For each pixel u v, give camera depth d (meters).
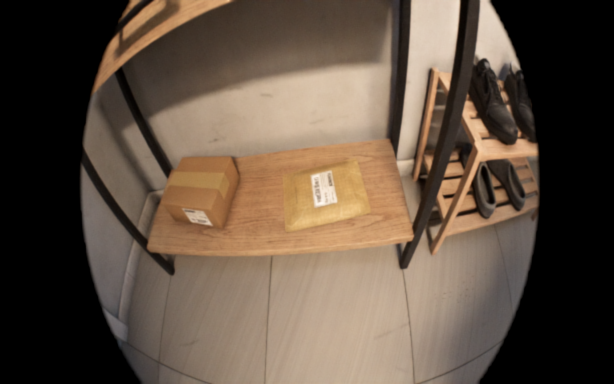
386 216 0.592
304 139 0.789
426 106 0.660
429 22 0.501
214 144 0.798
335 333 0.624
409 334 0.579
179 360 0.602
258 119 0.734
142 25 0.211
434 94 0.609
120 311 0.638
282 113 0.720
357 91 0.666
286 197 0.671
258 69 0.619
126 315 0.670
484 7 0.416
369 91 0.664
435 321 0.579
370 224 0.588
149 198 0.965
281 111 0.715
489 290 0.569
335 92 0.671
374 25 0.530
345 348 0.595
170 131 0.748
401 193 0.622
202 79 0.627
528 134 0.377
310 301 0.688
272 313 0.682
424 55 0.570
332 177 0.666
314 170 0.698
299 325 0.652
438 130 0.744
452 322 0.560
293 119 0.736
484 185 0.641
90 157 0.564
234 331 0.659
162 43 0.527
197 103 0.681
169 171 0.821
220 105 0.692
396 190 0.630
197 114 0.709
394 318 0.616
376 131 0.762
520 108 0.407
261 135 0.777
